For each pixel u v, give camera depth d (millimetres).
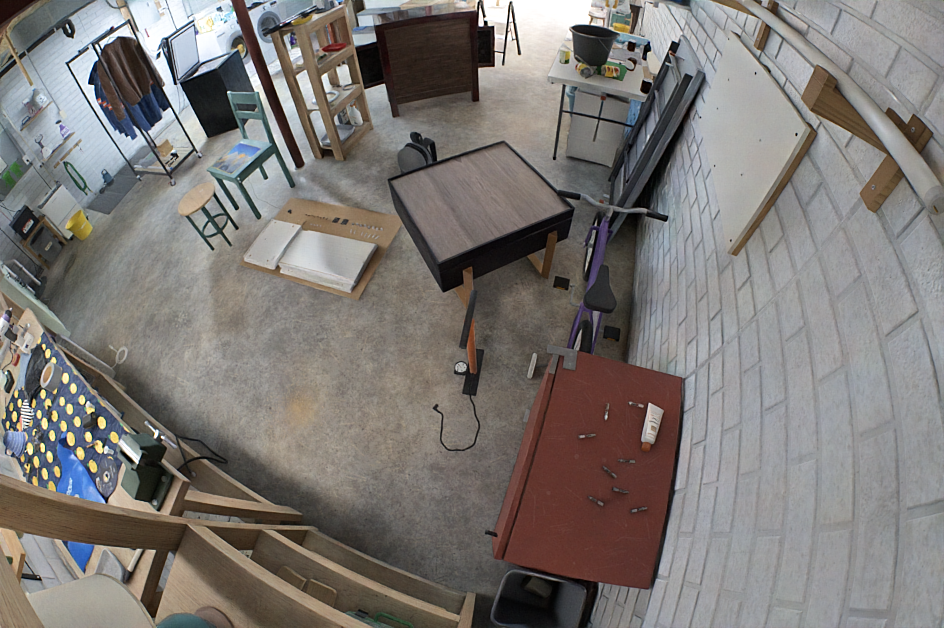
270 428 1660
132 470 605
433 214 1781
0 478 218
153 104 2606
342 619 599
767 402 547
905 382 238
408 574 1243
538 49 4102
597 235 1770
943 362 183
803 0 443
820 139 468
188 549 622
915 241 245
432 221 1755
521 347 1876
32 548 419
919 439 193
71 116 2386
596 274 1545
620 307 1982
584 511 796
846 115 261
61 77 2022
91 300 2174
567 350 1029
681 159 1468
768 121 633
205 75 2744
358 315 2008
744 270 760
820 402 399
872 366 304
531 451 893
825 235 455
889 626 118
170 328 1997
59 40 1753
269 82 2114
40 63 1659
